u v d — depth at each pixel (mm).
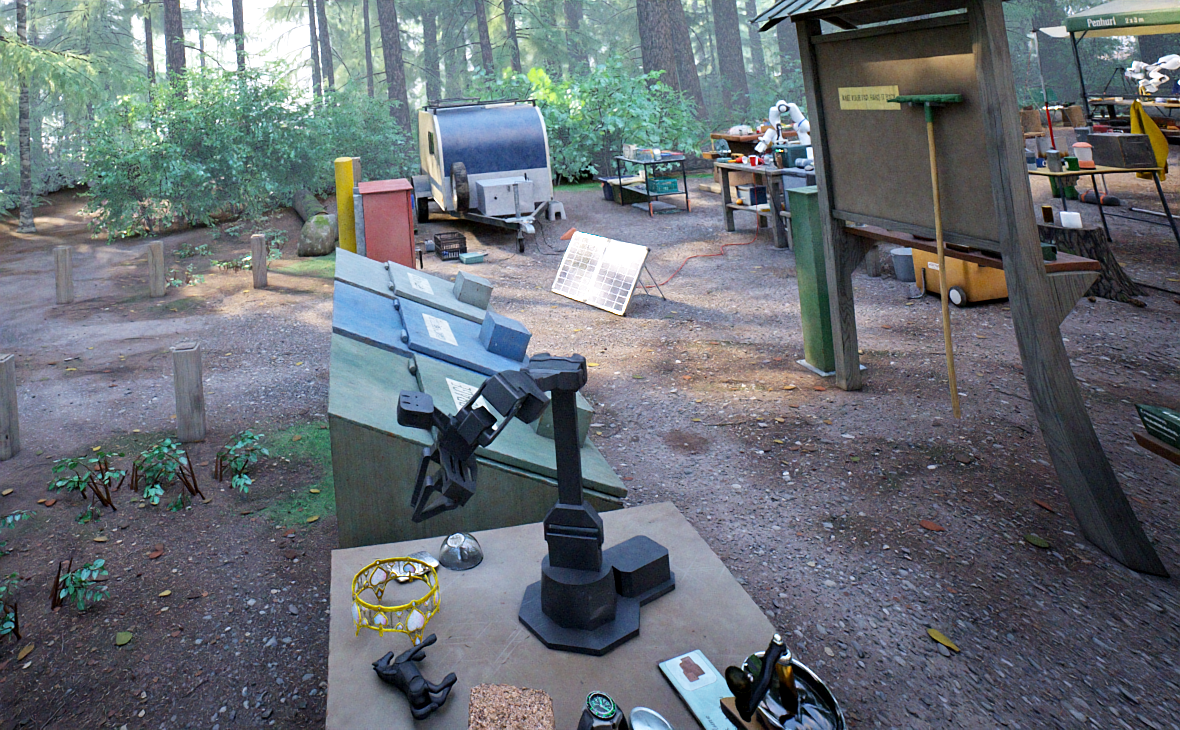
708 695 1124
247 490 3662
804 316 4798
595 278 6725
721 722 1089
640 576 1338
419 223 11591
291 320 6935
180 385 4490
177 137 13169
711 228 9438
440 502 1043
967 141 3386
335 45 36308
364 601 1395
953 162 3477
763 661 943
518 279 7739
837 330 4371
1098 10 8568
